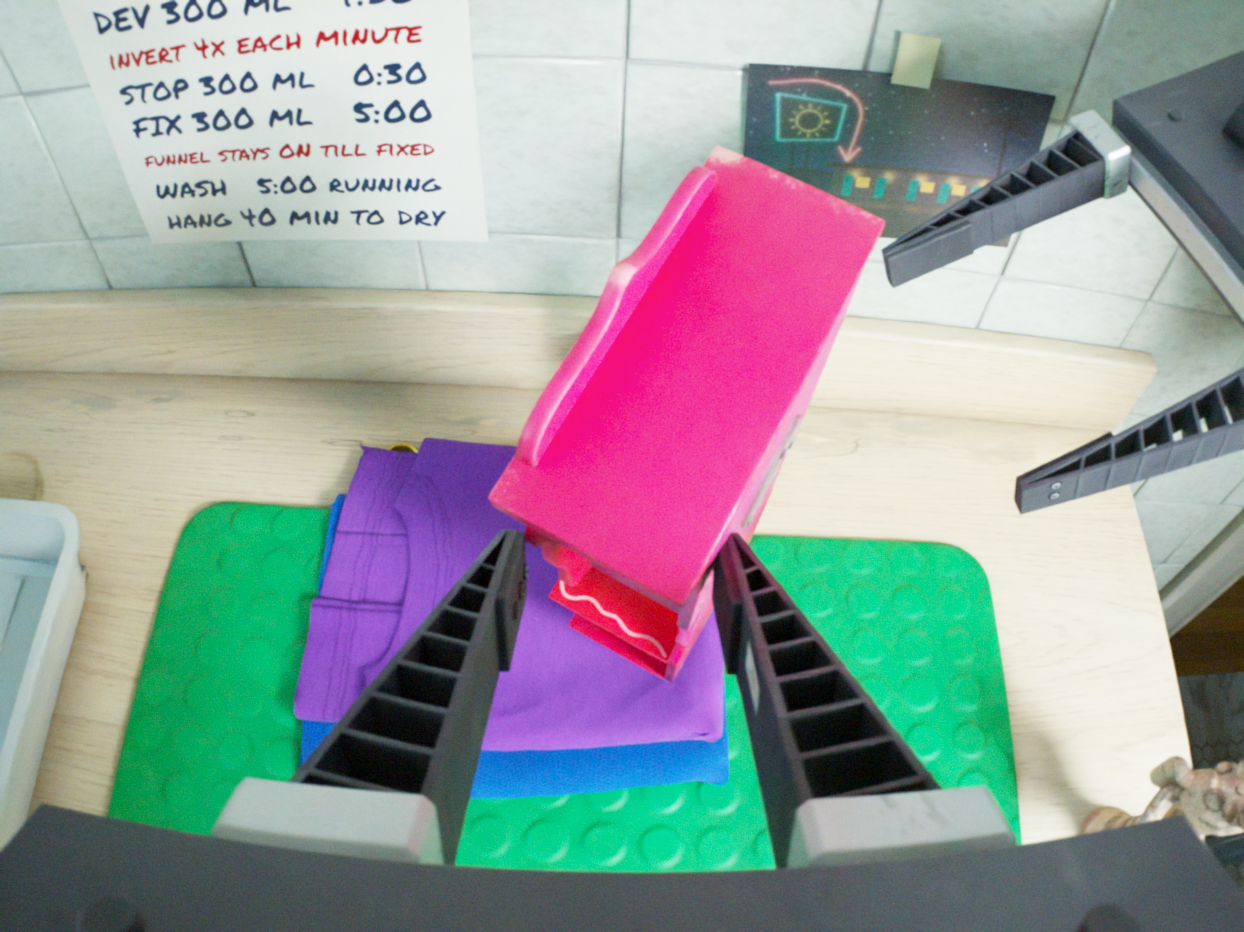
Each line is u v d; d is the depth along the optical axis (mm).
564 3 338
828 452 515
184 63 354
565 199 431
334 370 523
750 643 141
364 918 67
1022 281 456
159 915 63
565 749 392
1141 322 470
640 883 73
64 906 62
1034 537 486
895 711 419
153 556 454
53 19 326
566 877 74
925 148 385
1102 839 74
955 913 67
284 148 402
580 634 421
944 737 410
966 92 355
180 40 343
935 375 501
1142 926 61
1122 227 411
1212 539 686
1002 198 259
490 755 390
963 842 84
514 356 507
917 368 497
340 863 74
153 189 420
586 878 74
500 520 451
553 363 511
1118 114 247
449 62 363
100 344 505
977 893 69
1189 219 228
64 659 403
